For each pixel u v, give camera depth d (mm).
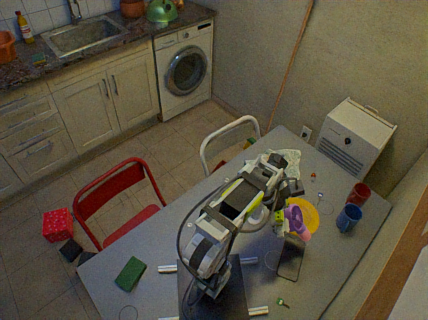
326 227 1062
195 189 1165
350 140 1396
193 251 539
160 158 2243
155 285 884
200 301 824
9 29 1662
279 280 914
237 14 2010
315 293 883
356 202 1085
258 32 1944
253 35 1995
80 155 2107
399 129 1462
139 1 1967
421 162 1219
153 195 1995
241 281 883
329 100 1758
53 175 2012
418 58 1220
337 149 1497
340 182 1222
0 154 1553
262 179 673
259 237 1026
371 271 674
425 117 1318
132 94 2088
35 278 1517
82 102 1806
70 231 1692
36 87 1513
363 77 1496
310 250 993
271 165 731
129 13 1977
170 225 1044
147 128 2483
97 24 1985
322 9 1487
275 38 1855
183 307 766
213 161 2247
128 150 2288
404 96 1358
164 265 934
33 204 1870
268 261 961
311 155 1331
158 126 2507
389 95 1422
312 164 1291
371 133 1364
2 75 1416
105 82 1797
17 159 1656
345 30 1445
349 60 1514
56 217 1677
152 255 957
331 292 886
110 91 1929
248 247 996
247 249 991
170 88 2303
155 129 2478
